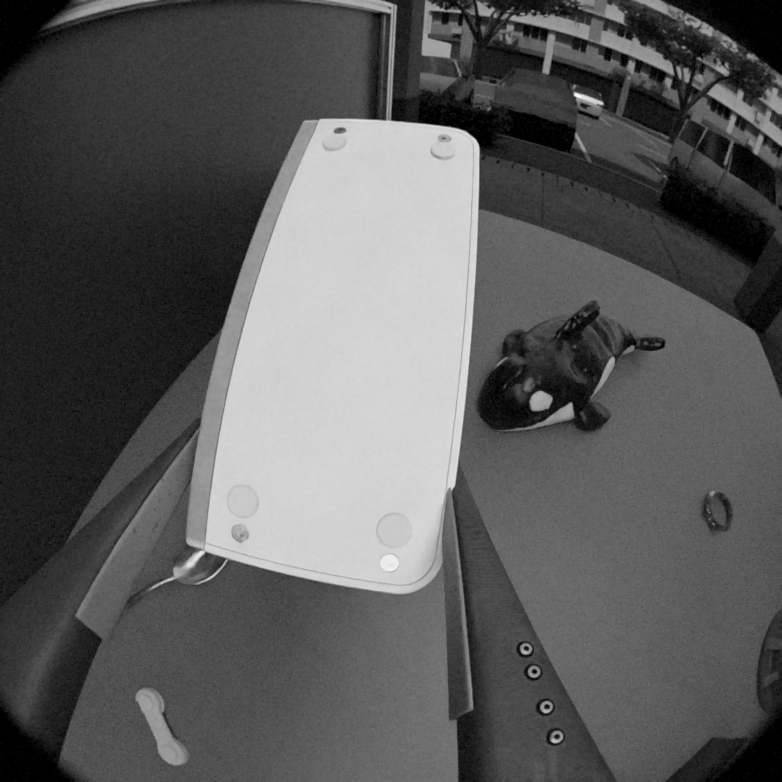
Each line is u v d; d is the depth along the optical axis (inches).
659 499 16.84
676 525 15.78
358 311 4.35
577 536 15.80
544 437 19.27
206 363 21.44
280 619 13.14
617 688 10.75
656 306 28.24
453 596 2.86
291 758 9.10
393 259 4.50
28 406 10.45
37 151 6.65
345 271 4.46
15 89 3.95
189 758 8.09
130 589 2.57
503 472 17.94
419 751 9.70
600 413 18.94
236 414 4.09
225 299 22.68
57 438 12.47
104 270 12.81
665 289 30.49
